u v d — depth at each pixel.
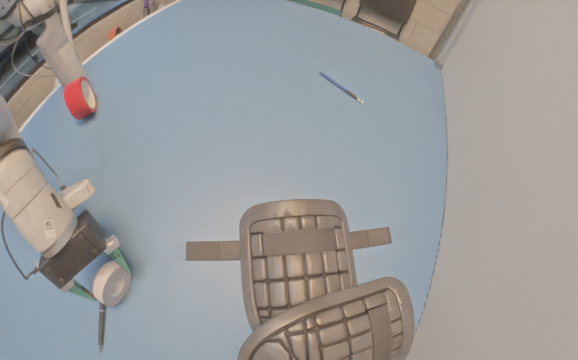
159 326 0.278
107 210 0.349
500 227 0.227
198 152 0.417
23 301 0.230
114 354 0.239
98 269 0.300
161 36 0.605
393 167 0.442
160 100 0.471
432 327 0.265
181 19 0.664
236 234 0.357
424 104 0.555
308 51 0.598
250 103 0.482
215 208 0.373
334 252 0.318
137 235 0.337
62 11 0.638
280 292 0.284
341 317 0.248
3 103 0.119
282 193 0.395
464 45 0.502
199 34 0.611
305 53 0.592
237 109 0.471
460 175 0.392
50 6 0.261
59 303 0.255
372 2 1.371
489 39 0.351
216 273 0.327
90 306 0.268
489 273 0.212
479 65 0.399
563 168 0.128
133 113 0.450
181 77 0.509
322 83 0.535
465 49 0.492
